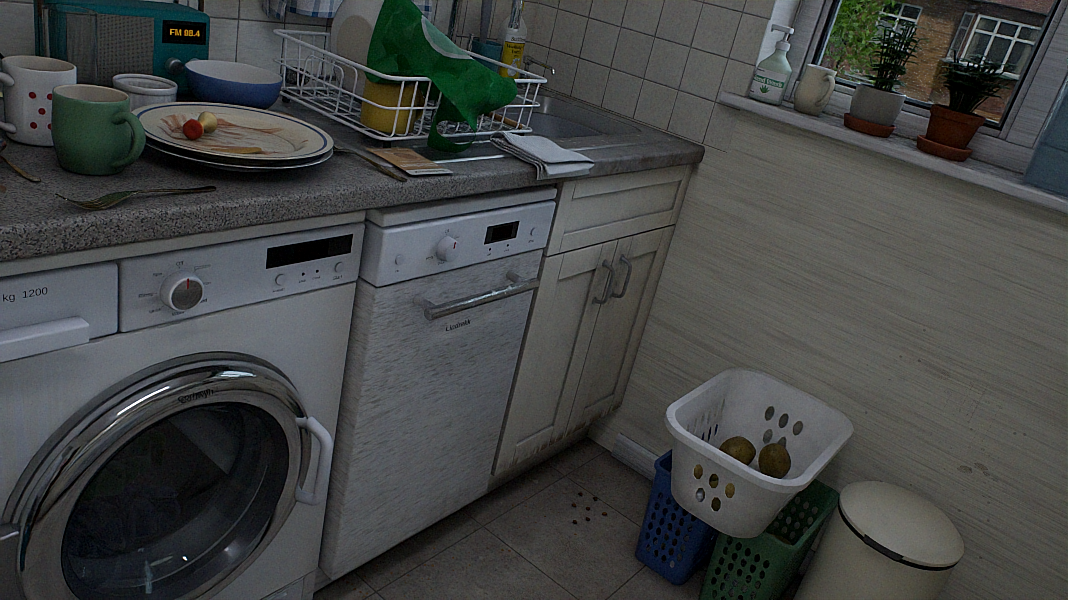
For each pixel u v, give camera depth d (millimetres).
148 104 1188
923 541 1570
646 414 2203
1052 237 1532
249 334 1153
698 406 1759
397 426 1468
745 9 1813
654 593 1822
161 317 1025
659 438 2192
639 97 2025
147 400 1018
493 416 1724
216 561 1258
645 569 1888
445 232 1335
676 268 2055
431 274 1366
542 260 1622
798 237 1840
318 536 1481
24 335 878
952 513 1747
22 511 965
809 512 1909
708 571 1791
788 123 1766
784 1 1806
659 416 2178
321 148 1127
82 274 921
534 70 2211
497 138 1475
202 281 1050
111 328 977
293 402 1217
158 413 1029
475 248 1418
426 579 1713
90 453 980
